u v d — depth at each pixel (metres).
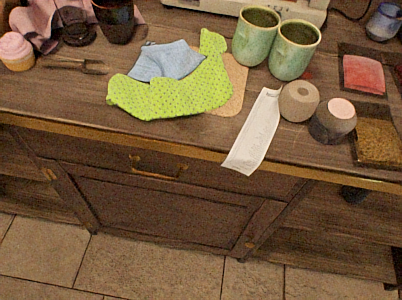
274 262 1.269
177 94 0.549
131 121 0.540
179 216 0.901
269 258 1.187
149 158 0.619
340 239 1.249
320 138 0.534
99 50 0.630
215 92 0.571
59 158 0.704
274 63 0.589
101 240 1.265
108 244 1.258
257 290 1.206
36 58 0.605
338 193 0.933
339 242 1.242
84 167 0.714
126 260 1.230
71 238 1.260
